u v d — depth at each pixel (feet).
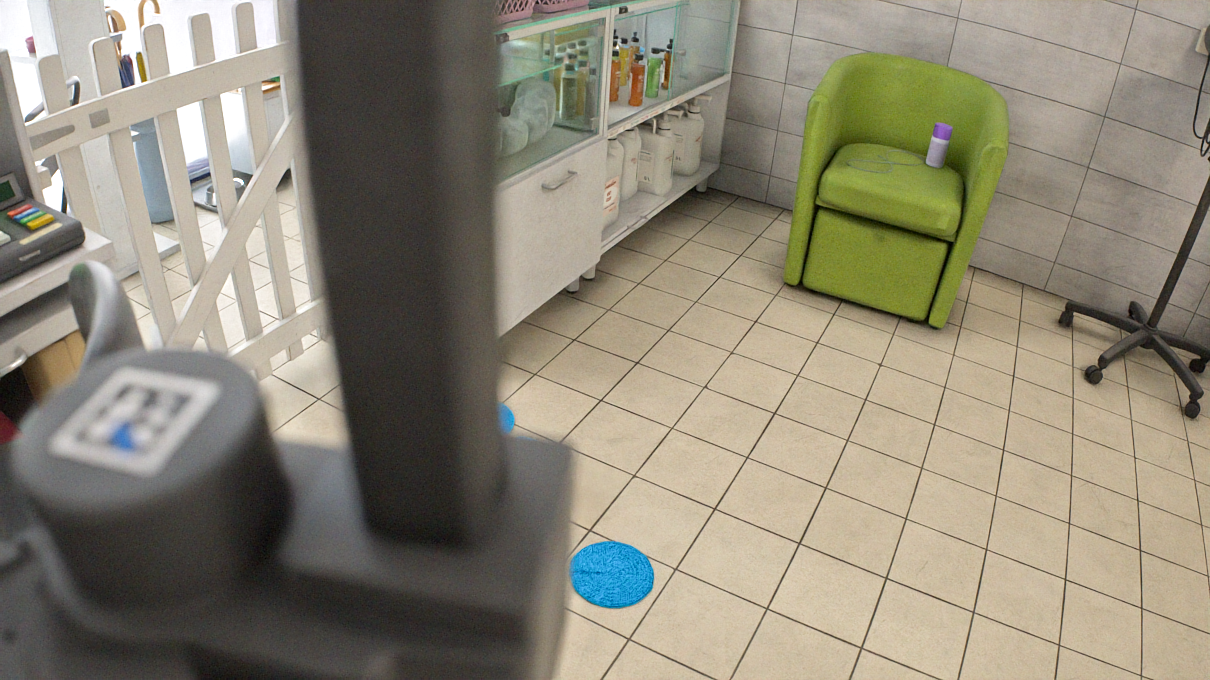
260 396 0.730
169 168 4.644
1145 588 4.939
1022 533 5.423
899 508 5.624
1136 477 5.996
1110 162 7.657
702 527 5.398
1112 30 6.930
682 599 4.863
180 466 0.637
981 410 6.710
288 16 0.425
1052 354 7.617
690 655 4.507
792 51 9.028
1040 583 5.007
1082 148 7.764
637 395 6.622
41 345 2.827
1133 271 8.094
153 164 8.593
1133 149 7.435
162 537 0.619
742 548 5.248
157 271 4.848
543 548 0.696
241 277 5.570
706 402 6.594
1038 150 8.063
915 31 8.129
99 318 1.813
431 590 0.649
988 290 8.726
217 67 4.609
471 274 0.537
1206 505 5.698
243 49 4.802
